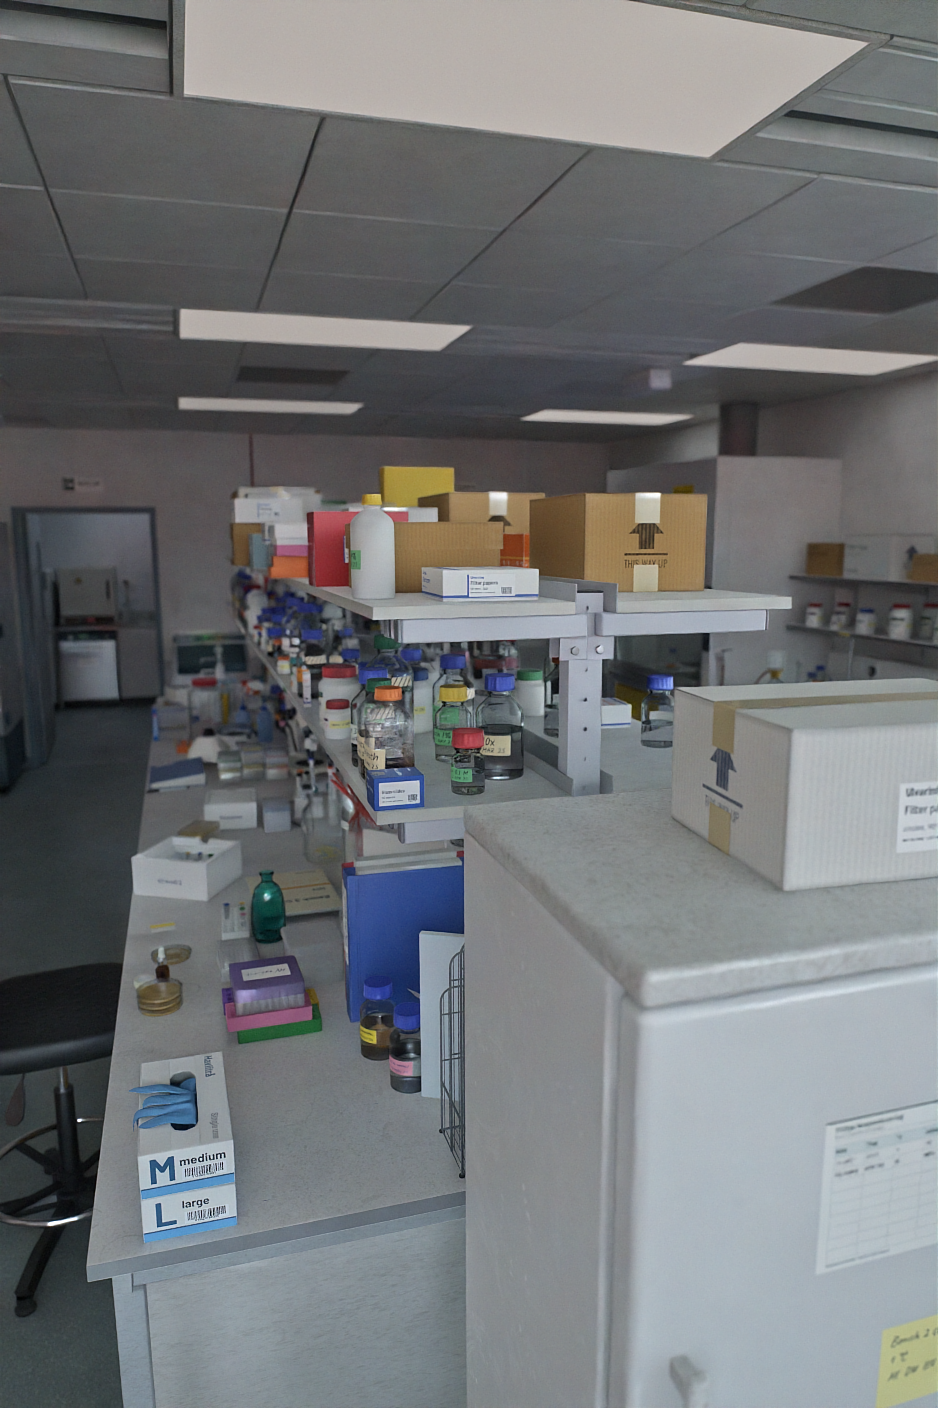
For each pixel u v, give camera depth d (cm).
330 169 224.6
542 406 636.4
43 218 257.2
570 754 159.5
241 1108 161.4
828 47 168.8
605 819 115.9
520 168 224.5
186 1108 138.6
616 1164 82.0
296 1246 136.4
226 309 363.0
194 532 789.3
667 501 175.4
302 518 351.8
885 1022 83.0
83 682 1054.2
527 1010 102.3
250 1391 158.6
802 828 91.2
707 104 191.5
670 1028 76.6
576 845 106.2
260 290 334.7
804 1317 86.0
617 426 752.9
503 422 724.6
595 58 172.9
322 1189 141.2
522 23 160.9
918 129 213.0
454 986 151.2
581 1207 90.2
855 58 171.7
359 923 186.9
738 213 256.2
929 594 511.8
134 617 1117.5
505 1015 109.9
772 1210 82.8
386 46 168.4
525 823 114.4
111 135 204.5
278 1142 152.3
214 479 787.0
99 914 478.4
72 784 732.1
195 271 310.2
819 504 572.0
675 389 564.0
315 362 473.4
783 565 571.7
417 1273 164.1
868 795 92.2
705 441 719.4
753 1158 81.2
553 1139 96.7
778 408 630.6
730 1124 79.9
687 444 744.9
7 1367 215.4
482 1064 120.1
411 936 190.3
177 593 793.3
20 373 498.5
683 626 157.8
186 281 322.3
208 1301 153.7
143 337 411.5
